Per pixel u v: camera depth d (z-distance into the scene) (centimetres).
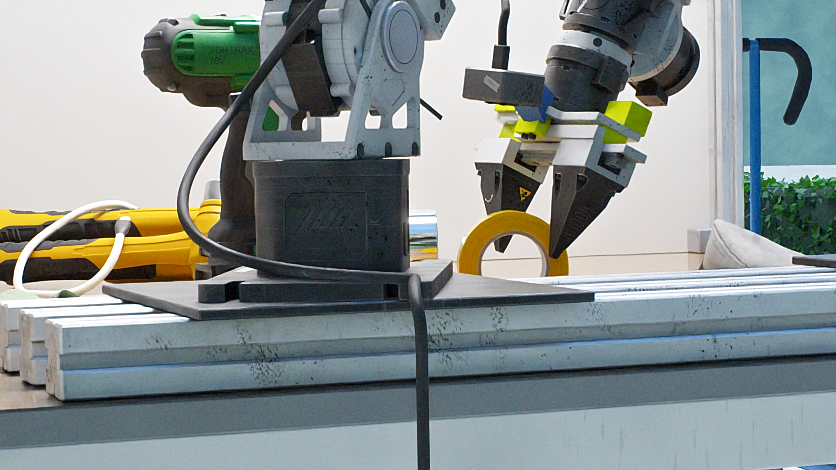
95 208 190.3
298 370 111.3
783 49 476.3
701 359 120.2
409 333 113.6
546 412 116.5
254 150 120.0
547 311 116.6
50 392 109.2
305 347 112.2
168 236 181.7
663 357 119.3
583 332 118.2
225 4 216.9
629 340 118.6
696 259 223.5
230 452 109.9
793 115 477.2
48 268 186.6
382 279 109.6
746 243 176.8
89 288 179.7
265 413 109.5
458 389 113.5
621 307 118.2
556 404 115.6
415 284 108.1
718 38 235.3
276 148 119.2
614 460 118.2
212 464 109.6
